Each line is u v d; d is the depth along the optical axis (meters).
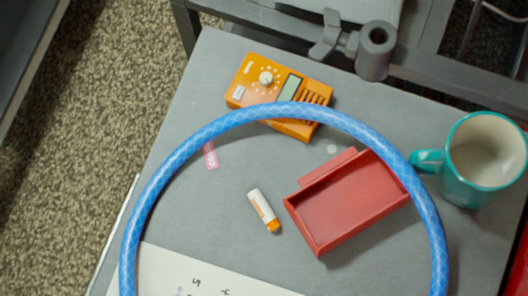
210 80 0.995
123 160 1.684
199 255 0.940
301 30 1.086
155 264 0.937
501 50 1.719
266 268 0.933
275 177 0.961
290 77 0.966
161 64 1.736
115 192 1.667
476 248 0.931
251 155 0.969
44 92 1.729
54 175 1.680
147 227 0.950
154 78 1.729
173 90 1.720
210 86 0.993
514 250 0.967
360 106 0.980
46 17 1.521
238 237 0.944
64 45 1.755
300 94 0.962
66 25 1.768
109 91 1.724
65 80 1.734
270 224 0.932
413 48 0.654
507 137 0.897
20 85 1.502
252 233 0.944
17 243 1.646
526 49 1.184
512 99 0.640
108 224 1.650
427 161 0.960
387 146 0.896
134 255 0.926
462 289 0.920
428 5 1.090
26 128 1.709
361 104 0.981
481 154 0.953
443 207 0.945
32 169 1.685
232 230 0.946
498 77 0.645
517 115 0.653
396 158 0.890
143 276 0.934
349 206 0.944
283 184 0.958
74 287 1.619
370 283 0.925
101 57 1.745
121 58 1.743
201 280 0.930
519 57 1.148
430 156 0.874
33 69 1.531
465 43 1.058
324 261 0.933
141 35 1.756
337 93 0.985
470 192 0.871
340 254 0.934
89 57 1.746
